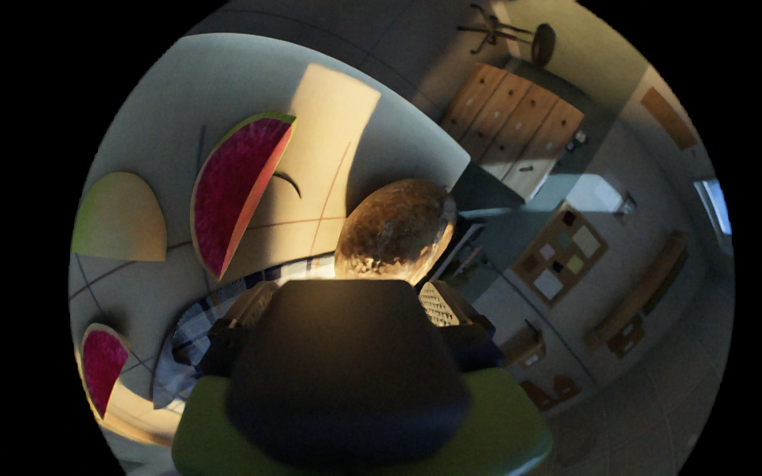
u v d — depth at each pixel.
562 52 0.391
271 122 0.056
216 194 0.059
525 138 0.934
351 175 0.149
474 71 0.918
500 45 0.698
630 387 0.905
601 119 0.711
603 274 1.188
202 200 0.058
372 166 0.157
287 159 0.098
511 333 1.859
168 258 0.066
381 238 0.141
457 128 1.157
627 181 0.797
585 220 1.171
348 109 0.097
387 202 0.146
